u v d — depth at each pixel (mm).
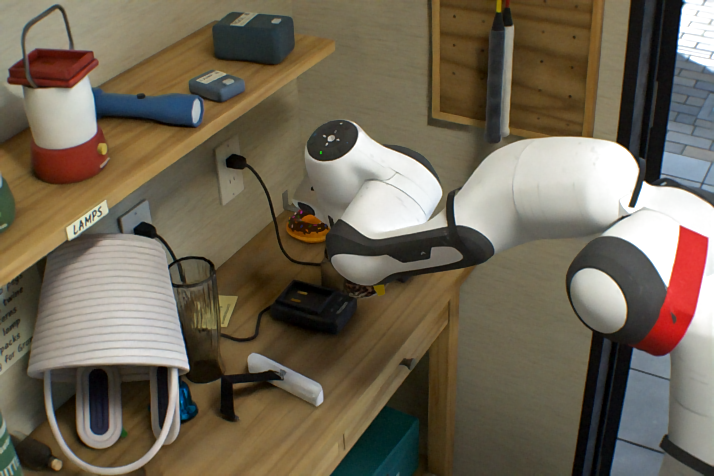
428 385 2179
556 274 1843
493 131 1625
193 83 1368
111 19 1420
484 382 2085
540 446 2096
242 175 1844
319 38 1540
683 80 4492
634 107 1590
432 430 2067
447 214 1073
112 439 1449
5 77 1267
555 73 1605
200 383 1568
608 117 1621
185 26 1578
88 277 1317
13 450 1285
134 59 1489
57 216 1115
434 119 1808
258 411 1507
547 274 1854
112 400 1464
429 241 1089
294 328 1678
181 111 1269
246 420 1491
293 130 1966
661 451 2524
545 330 1926
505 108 1639
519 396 2053
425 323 1693
